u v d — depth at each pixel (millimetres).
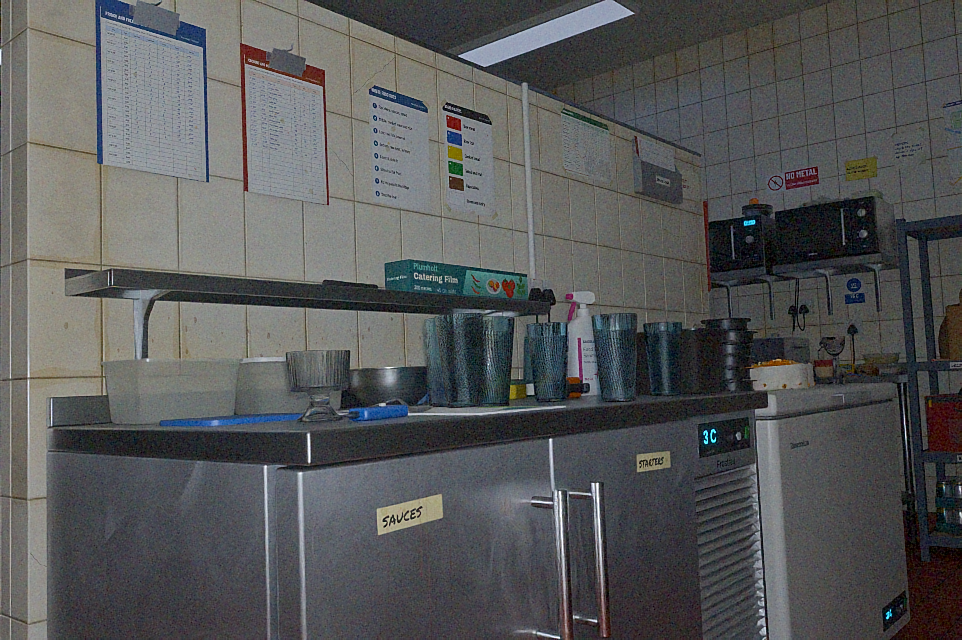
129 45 1588
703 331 1927
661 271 3150
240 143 1773
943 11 4302
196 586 1098
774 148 4853
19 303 1448
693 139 5186
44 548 1415
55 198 1473
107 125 1542
